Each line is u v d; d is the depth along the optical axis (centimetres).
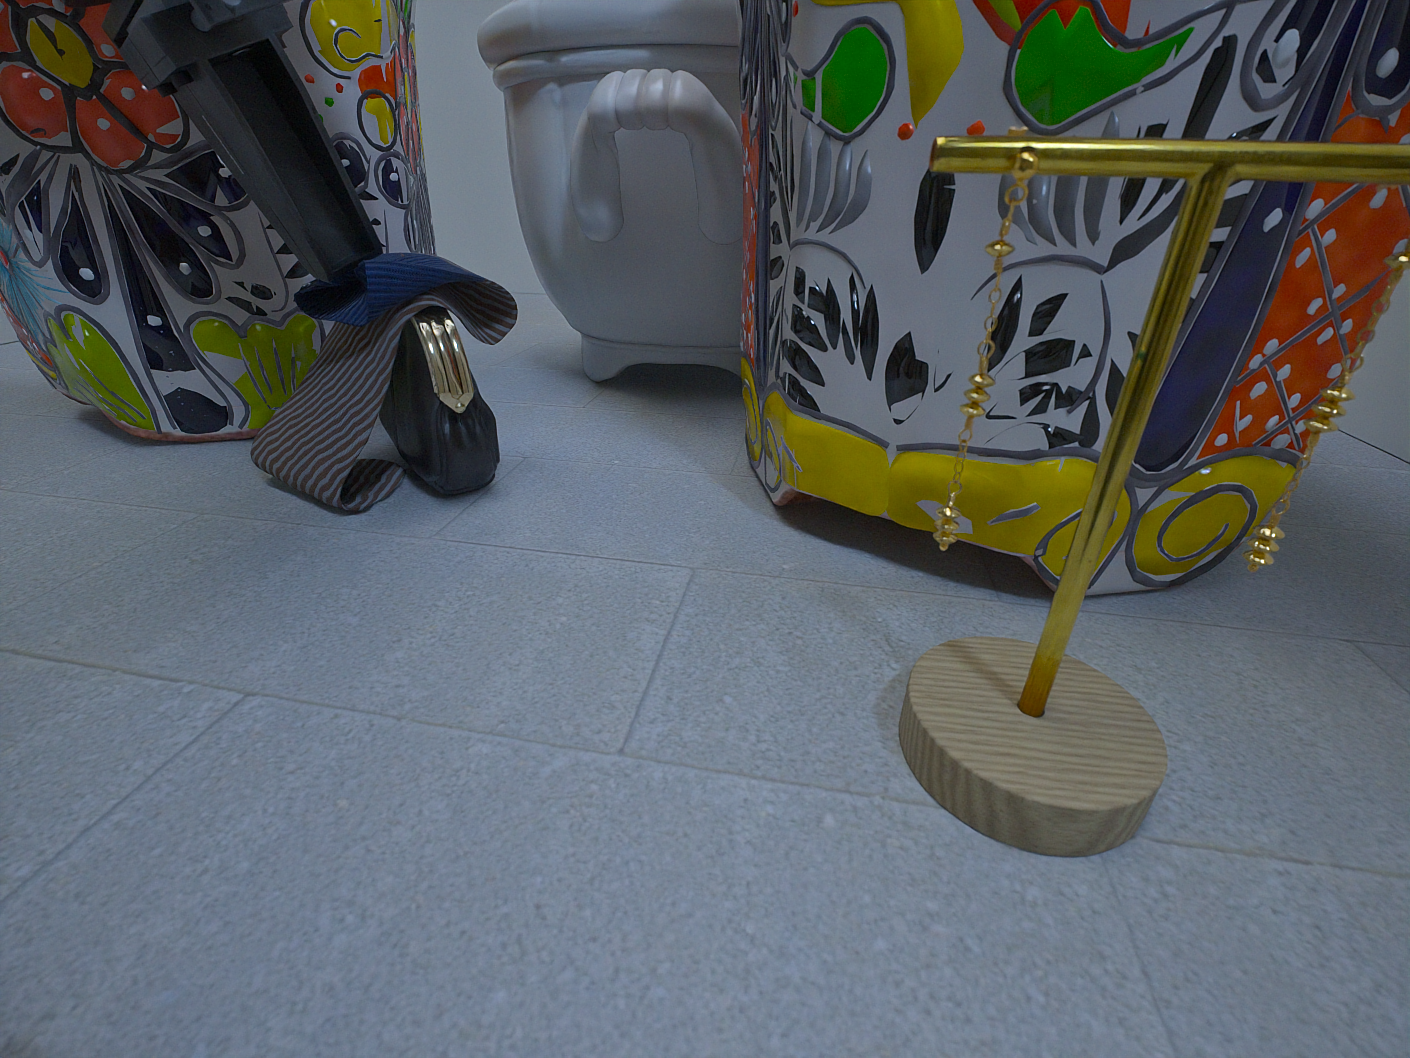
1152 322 10.8
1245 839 13.8
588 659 18.9
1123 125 14.6
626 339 42.2
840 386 21.6
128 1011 10.6
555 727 16.5
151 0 18.0
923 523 22.1
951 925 12.1
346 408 26.7
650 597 21.9
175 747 15.6
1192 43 13.6
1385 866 13.3
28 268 28.9
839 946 11.7
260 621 20.3
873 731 16.5
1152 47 13.8
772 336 24.5
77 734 15.9
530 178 37.9
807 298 21.1
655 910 12.3
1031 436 18.5
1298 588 23.0
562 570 23.3
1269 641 20.1
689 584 22.6
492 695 17.5
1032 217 16.4
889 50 16.7
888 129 17.6
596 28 31.1
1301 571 24.1
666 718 16.8
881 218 18.7
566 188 36.5
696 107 29.6
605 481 30.6
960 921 12.2
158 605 21.0
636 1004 10.8
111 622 20.1
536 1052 10.2
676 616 20.9
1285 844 13.7
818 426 22.7
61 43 25.1
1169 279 10.5
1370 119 14.8
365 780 14.9
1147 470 19.2
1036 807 12.9
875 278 19.5
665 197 35.0
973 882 12.9
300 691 17.5
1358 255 16.6
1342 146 9.4
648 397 43.2
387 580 22.5
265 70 21.0
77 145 26.8
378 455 33.1
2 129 26.0
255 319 31.6
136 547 24.3
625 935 11.9
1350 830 14.0
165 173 28.0
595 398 42.8
